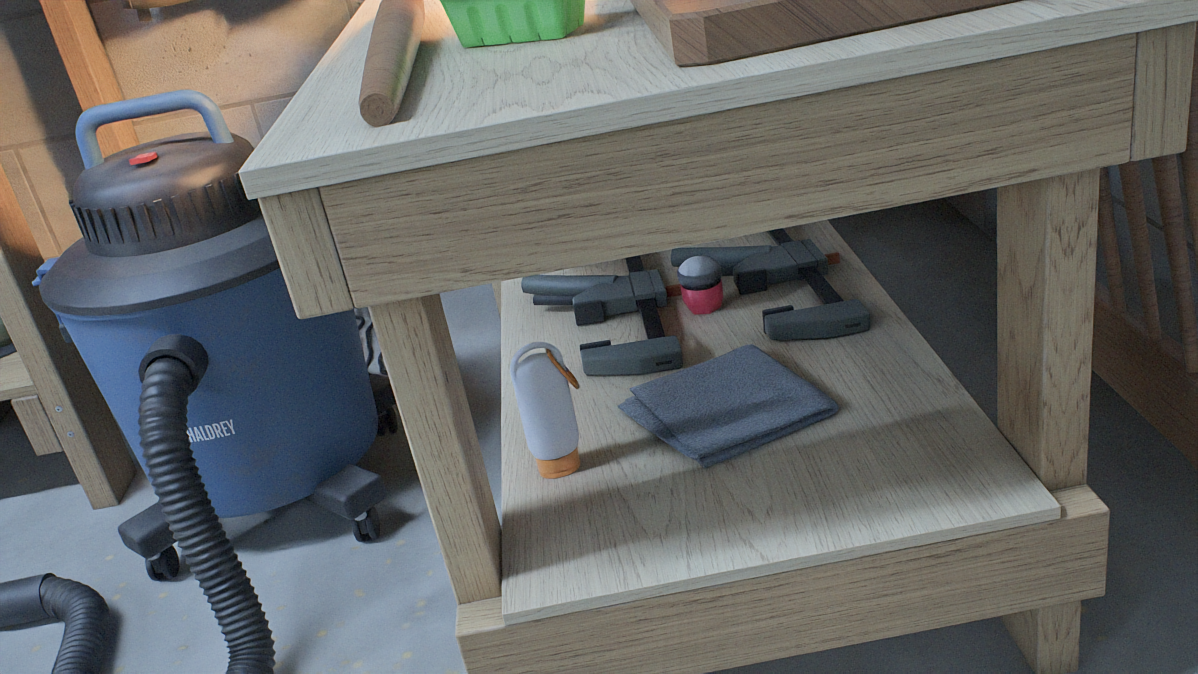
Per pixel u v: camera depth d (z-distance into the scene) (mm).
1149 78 684
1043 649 948
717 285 1216
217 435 1223
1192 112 770
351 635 1176
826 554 830
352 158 647
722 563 837
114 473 1509
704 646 861
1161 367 998
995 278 1680
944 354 1500
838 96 670
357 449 1347
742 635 859
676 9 689
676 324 1222
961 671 988
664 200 690
